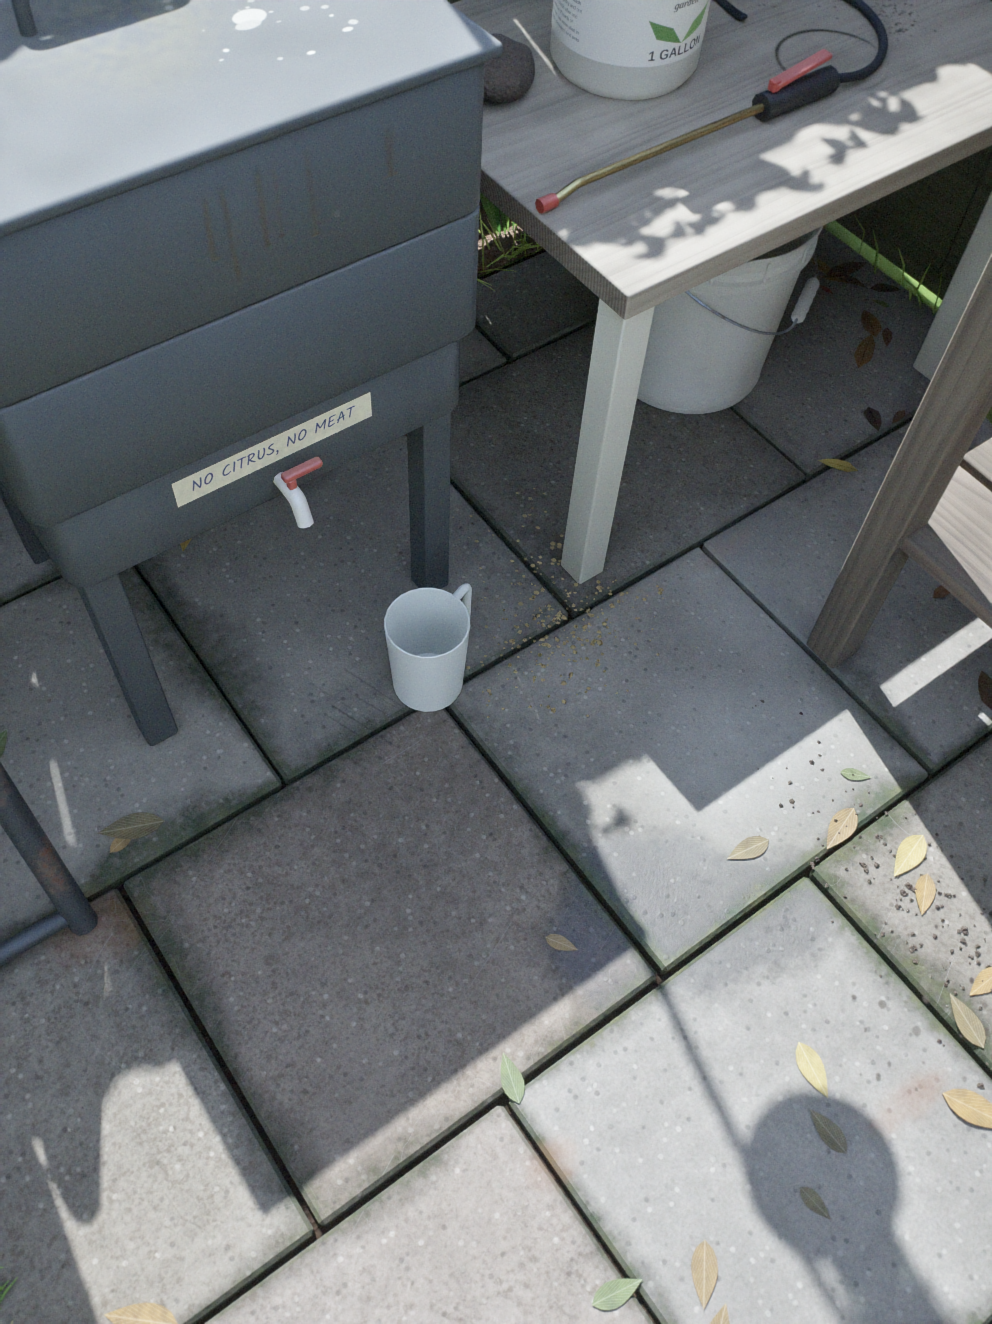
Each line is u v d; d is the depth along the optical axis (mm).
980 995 1149
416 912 1175
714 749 1292
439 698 1284
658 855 1219
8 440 836
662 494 1498
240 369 920
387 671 1334
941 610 1410
